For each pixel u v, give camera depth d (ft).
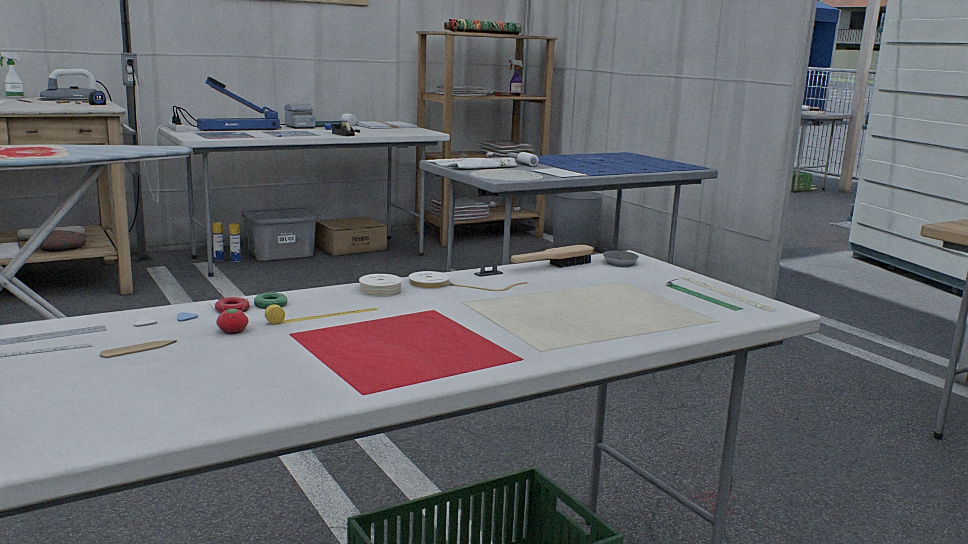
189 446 3.443
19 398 3.794
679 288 6.012
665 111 15.226
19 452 3.313
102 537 6.825
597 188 11.355
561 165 12.016
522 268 6.378
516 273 6.230
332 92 16.794
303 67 16.362
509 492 6.573
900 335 12.706
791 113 12.762
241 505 7.373
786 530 7.336
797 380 10.762
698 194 14.711
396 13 17.101
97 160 8.075
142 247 15.219
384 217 18.122
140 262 14.984
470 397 4.143
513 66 18.871
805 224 20.914
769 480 8.190
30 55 13.907
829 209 23.148
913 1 15.622
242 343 4.585
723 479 5.835
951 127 14.862
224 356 4.389
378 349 4.575
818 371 11.103
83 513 7.151
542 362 4.489
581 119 17.388
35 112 11.754
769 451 8.792
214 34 15.346
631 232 16.374
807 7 12.324
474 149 18.882
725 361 11.325
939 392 10.562
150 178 15.389
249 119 14.853
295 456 8.269
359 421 3.839
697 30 14.336
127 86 14.415
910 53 15.737
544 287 5.896
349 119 16.401
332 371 4.250
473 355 4.544
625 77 16.039
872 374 11.076
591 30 16.798
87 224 15.031
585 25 16.953
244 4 15.502
